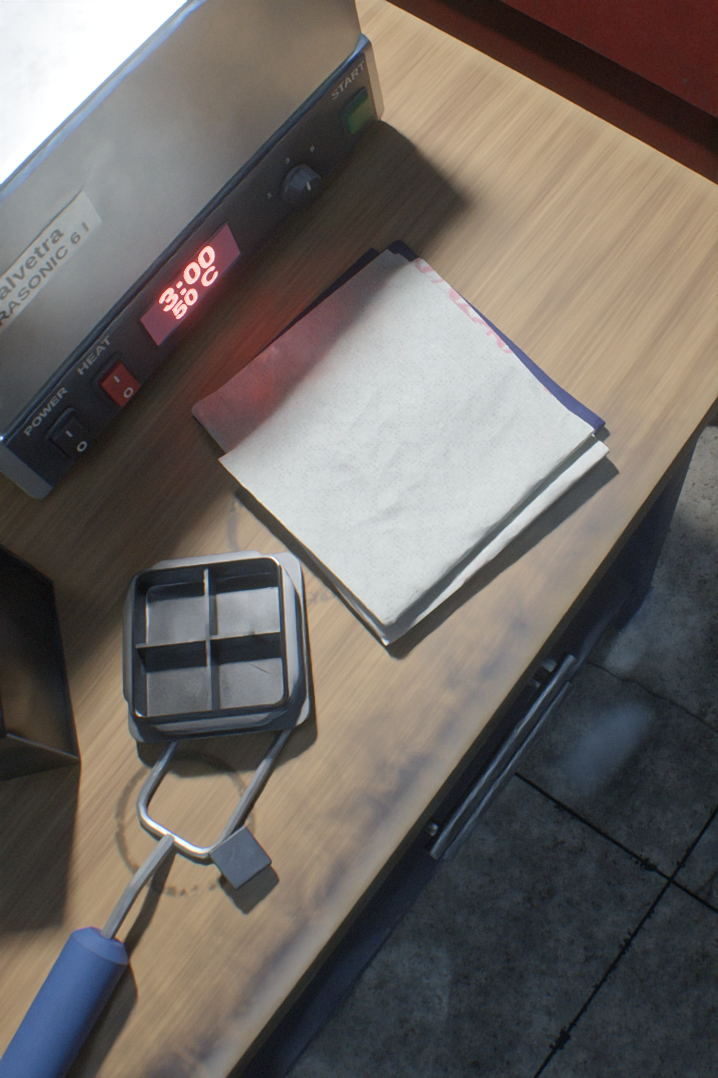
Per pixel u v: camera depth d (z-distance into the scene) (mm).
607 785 1465
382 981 1366
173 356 710
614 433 691
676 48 987
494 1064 1327
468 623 646
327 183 760
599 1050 1334
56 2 534
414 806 606
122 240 591
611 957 1379
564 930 1392
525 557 661
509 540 652
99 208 560
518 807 1453
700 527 1602
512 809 1452
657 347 713
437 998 1358
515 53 1200
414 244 741
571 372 706
